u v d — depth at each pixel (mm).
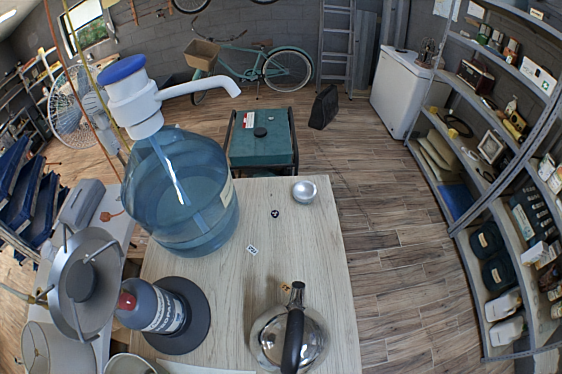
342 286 458
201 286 463
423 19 1670
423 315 1055
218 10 2036
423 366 840
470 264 1136
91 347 394
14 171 531
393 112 2010
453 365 784
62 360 253
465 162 1196
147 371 316
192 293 441
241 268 493
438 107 1658
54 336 286
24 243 565
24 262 606
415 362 870
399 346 958
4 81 1233
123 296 225
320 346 303
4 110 1445
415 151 1885
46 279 511
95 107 672
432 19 1524
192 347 364
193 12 1797
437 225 1463
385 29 2068
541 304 471
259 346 311
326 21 2212
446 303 1074
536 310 467
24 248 564
